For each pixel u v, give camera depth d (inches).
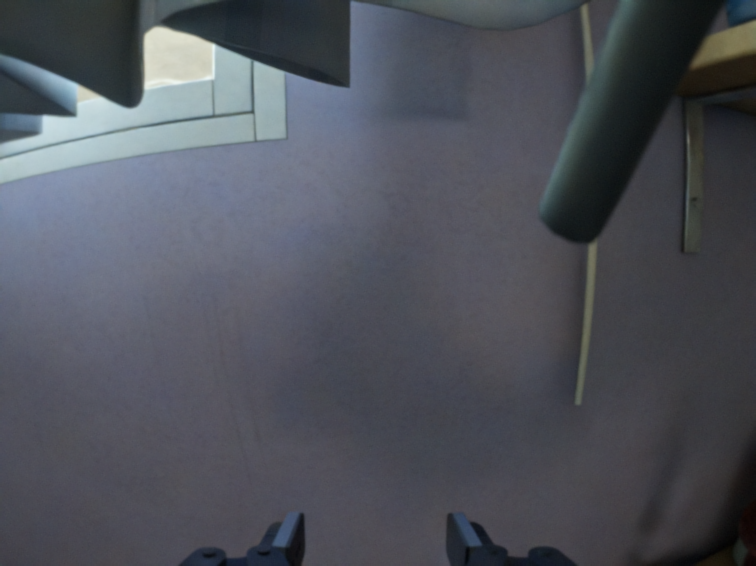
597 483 12.37
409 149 9.19
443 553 12.20
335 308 9.83
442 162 9.35
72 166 8.25
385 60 8.65
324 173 9.09
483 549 4.92
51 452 9.75
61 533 10.47
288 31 4.93
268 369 9.97
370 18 8.37
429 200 9.52
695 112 9.63
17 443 9.54
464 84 8.98
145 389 9.69
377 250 9.64
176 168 8.61
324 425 10.51
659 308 11.05
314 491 10.98
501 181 9.61
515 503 12.03
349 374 10.25
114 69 5.64
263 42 4.64
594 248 9.60
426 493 11.45
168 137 8.48
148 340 9.42
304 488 10.91
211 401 9.98
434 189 9.47
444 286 10.03
